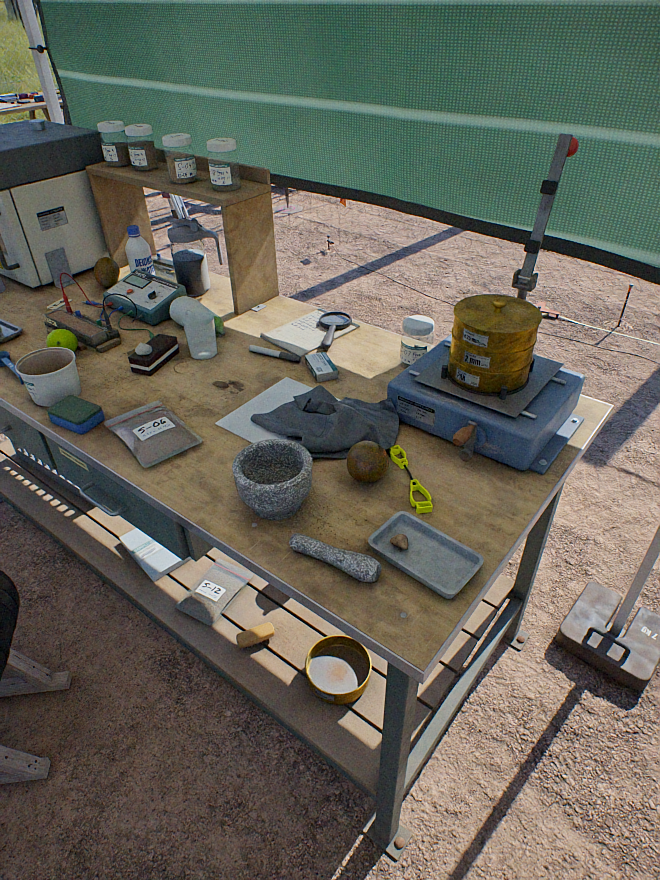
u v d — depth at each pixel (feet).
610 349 9.829
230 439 3.778
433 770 4.663
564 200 3.832
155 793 4.564
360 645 4.603
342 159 4.650
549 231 3.981
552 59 3.451
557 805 4.452
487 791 4.536
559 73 3.472
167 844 4.293
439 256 13.220
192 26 4.817
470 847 4.247
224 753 4.792
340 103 4.401
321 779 4.624
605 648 5.254
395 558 2.888
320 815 4.425
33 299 5.511
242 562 3.048
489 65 3.660
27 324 5.107
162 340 4.553
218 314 5.198
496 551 3.007
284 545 3.062
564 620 5.492
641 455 7.660
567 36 3.352
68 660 5.475
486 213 4.148
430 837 4.300
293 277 12.427
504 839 4.282
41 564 6.387
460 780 4.601
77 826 4.394
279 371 4.424
